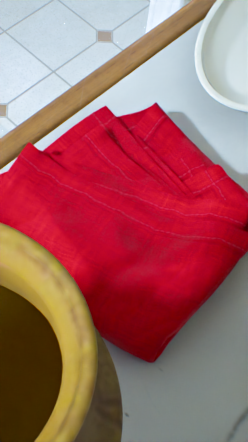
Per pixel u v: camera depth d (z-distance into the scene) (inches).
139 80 18.82
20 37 67.30
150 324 14.70
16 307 13.19
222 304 15.97
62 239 15.46
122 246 15.58
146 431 14.51
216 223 15.47
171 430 14.55
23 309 13.16
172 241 15.68
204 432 14.59
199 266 15.14
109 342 15.34
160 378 15.05
